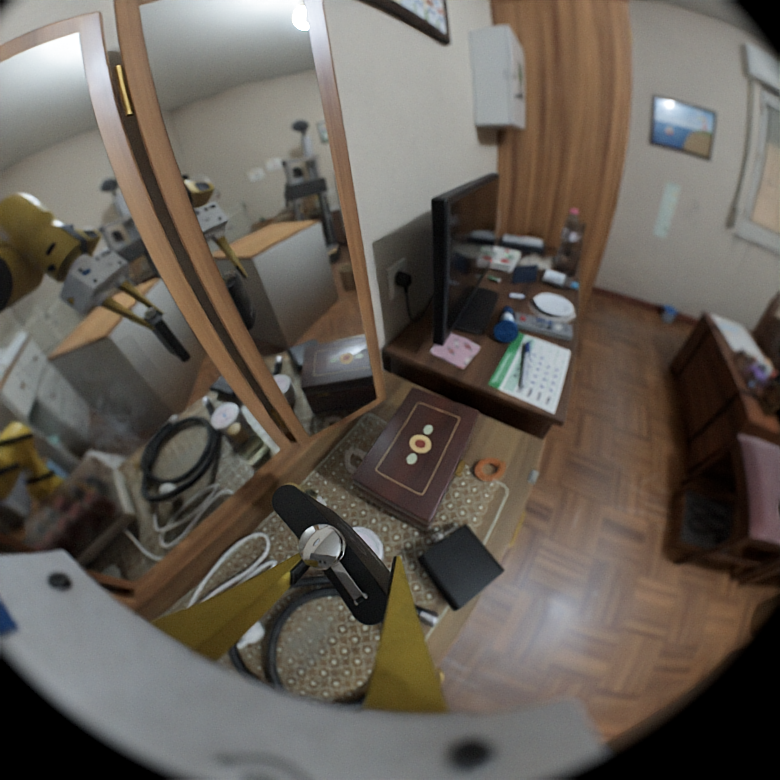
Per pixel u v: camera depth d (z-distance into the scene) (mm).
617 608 417
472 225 501
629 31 329
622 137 610
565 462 957
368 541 299
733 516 383
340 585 95
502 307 708
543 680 315
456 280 489
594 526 700
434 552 292
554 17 464
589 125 669
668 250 1336
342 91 318
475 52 548
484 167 892
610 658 276
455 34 471
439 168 617
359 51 303
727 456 486
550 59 594
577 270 833
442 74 491
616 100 541
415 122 478
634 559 529
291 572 92
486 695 330
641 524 620
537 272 851
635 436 930
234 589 69
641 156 1149
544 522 783
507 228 1168
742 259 858
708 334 809
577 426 1079
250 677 154
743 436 385
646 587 420
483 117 680
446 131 589
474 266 601
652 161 1109
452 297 494
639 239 1478
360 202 437
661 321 1514
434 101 505
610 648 308
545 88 684
